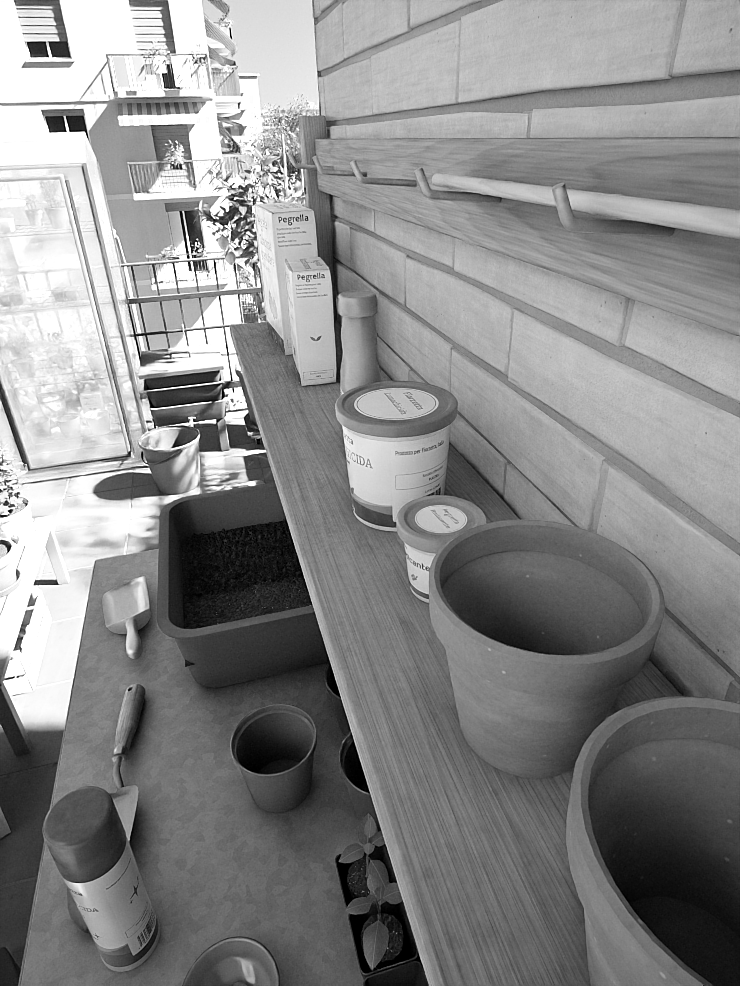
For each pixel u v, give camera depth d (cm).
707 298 26.2
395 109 65.0
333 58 85.1
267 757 79.0
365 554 47.1
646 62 30.7
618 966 18.3
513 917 25.1
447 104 53.1
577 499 43.0
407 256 69.7
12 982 106.9
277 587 101.4
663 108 30.0
